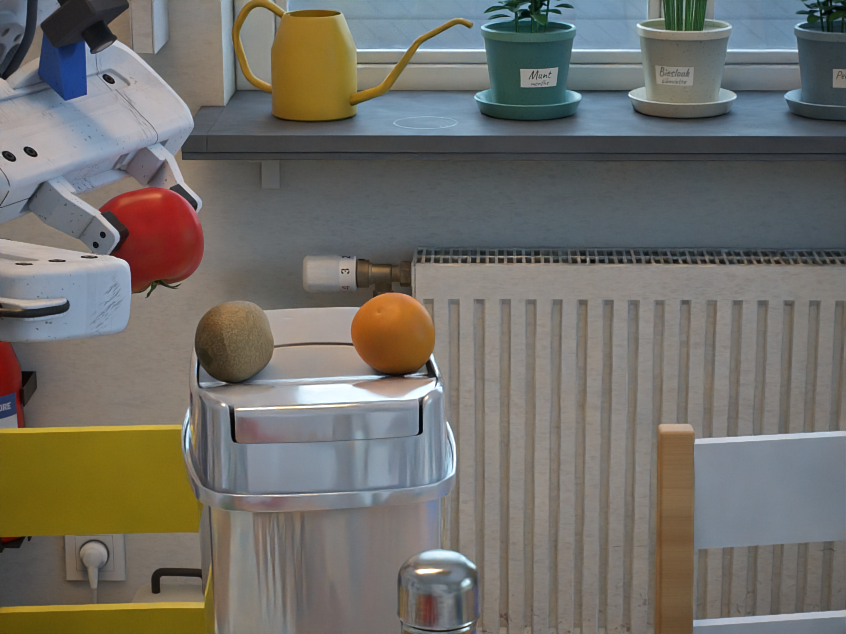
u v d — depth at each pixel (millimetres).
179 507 1794
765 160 2674
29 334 1015
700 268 2785
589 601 2916
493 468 2868
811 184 2882
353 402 1211
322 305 2949
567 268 2790
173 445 1779
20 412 2918
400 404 1214
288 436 1208
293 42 2742
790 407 2832
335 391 1230
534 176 2891
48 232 2933
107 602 3080
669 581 1750
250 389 1236
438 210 2908
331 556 1232
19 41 1248
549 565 2910
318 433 1209
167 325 2964
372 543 1233
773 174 2880
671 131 2693
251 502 1211
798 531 1769
